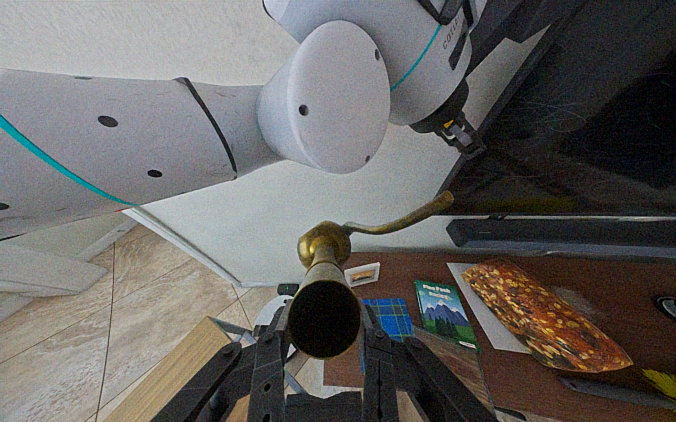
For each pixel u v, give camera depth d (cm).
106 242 153.6
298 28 12.5
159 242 155.1
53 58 32.7
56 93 12.3
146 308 117.2
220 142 16.3
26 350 108.8
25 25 30.4
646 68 24.4
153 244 153.9
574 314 44.7
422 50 14.2
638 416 43.5
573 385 44.5
